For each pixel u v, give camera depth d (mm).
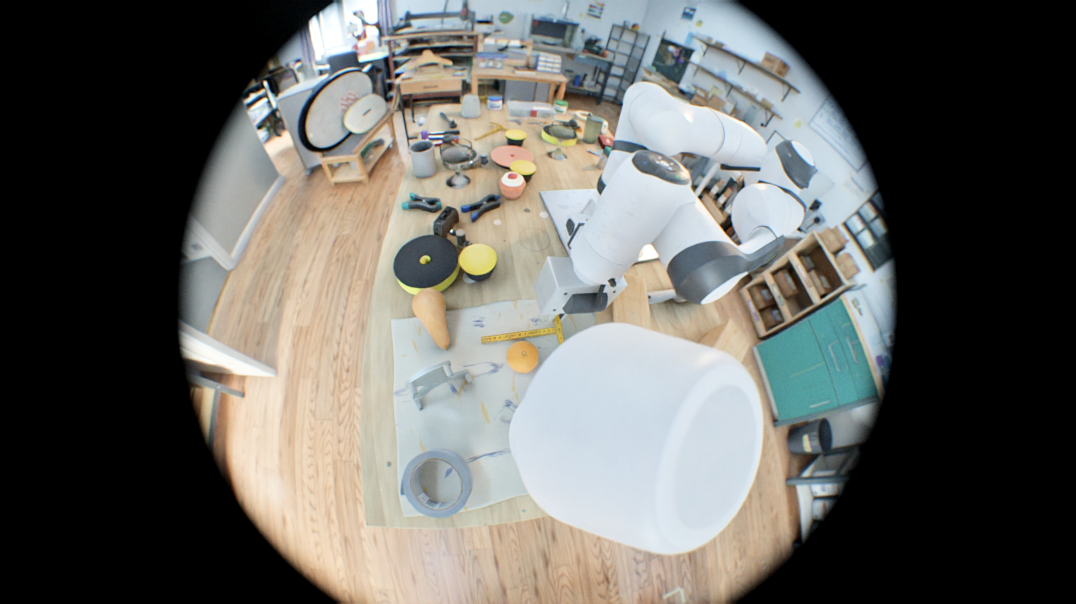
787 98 1232
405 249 533
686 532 92
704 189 2360
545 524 958
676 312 604
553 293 375
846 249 1097
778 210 299
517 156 798
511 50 2081
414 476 326
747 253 267
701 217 268
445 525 317
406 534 822
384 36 2290
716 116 367
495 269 580
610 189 266
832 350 947
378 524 292
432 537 842
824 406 953
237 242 1263
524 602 726
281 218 1558
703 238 257
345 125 1588
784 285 1517
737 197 366
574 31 2644
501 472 380
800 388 1155
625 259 310
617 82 3728
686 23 1910
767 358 1456
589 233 316
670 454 99
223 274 1198
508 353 451
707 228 260
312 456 887
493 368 469
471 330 499
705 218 268
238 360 744
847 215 1041
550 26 2647
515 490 367
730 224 1840
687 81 2328
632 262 321
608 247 303
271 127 2389
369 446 357
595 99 3871
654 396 116
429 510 294
